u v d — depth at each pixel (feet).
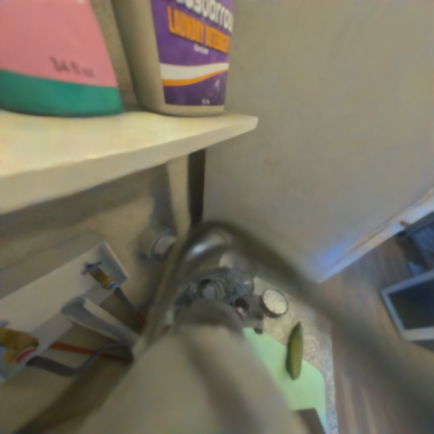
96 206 1.303
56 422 2.198
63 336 1.623
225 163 1.674
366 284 5.900
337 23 0.913
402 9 0.832
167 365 0.204
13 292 0.947
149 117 0.672
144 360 0.240
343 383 3.840
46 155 0.311
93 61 0.495
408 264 6.814
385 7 0.844
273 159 1.411
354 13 0.881
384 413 3.638
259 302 1.844
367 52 0.914
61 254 1.141
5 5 0.374
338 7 0.892
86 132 0.434
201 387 0.171
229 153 1.586
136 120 0.606
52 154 0.317
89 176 0.345
